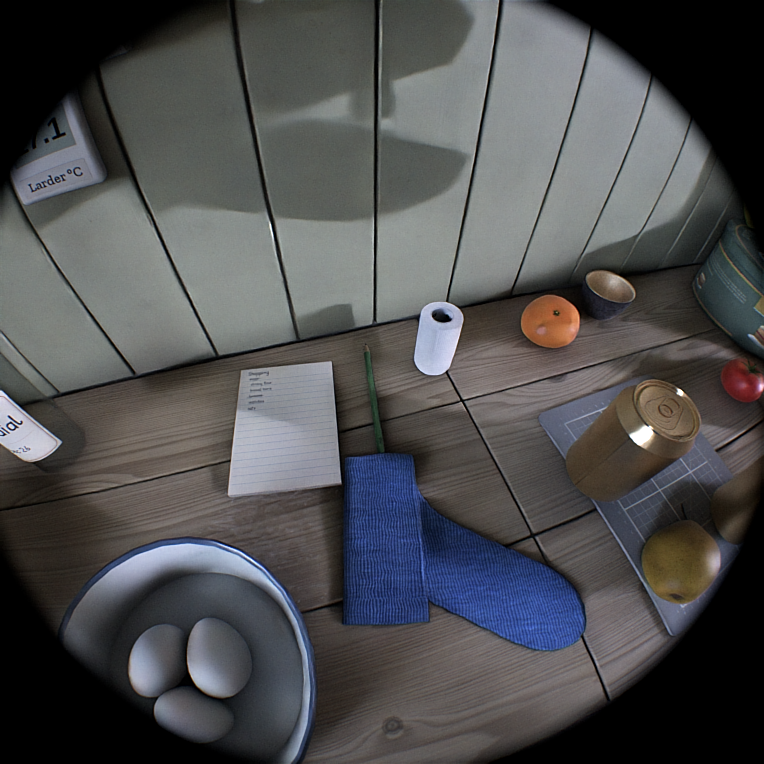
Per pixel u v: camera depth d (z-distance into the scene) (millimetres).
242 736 206
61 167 217
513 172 347
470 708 224
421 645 252
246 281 360
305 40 221
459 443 358
